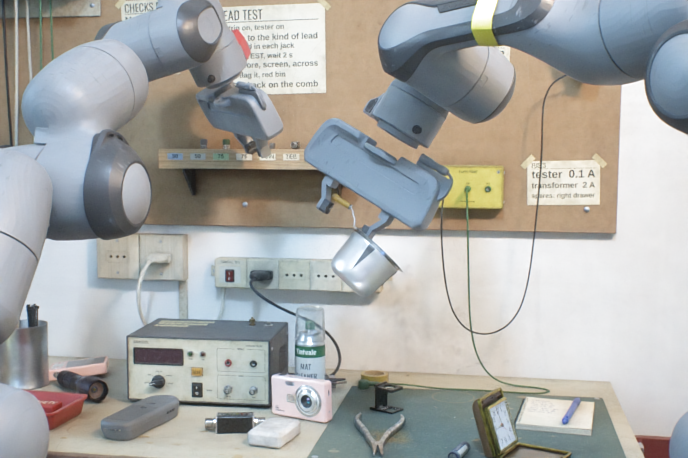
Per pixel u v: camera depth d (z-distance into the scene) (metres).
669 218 1.581
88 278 1.780
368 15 1.617
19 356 1.544
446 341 1.671
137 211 1.033
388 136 1.633
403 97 1.211
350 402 1.476
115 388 1.566
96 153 1.017
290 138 1.664
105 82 1.078
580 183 1.583
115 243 1.731
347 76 1.634
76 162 1.016
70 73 1.053
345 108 1.641
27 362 1.549
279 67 1.653
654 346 1.608
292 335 1.720
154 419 1.338
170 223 1.721
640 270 1.599
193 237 1.734
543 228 1.602
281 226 1.684
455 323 1.665
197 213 1.709
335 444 1.269
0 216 0.906
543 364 1.645
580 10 0.937
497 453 1.208
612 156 1.570
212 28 1.360
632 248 1.597
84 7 1.702
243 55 1.469
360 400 1.488
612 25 0.905
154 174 1.716
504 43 1.000
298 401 1.381
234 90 1.499
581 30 0.935
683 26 0.786
